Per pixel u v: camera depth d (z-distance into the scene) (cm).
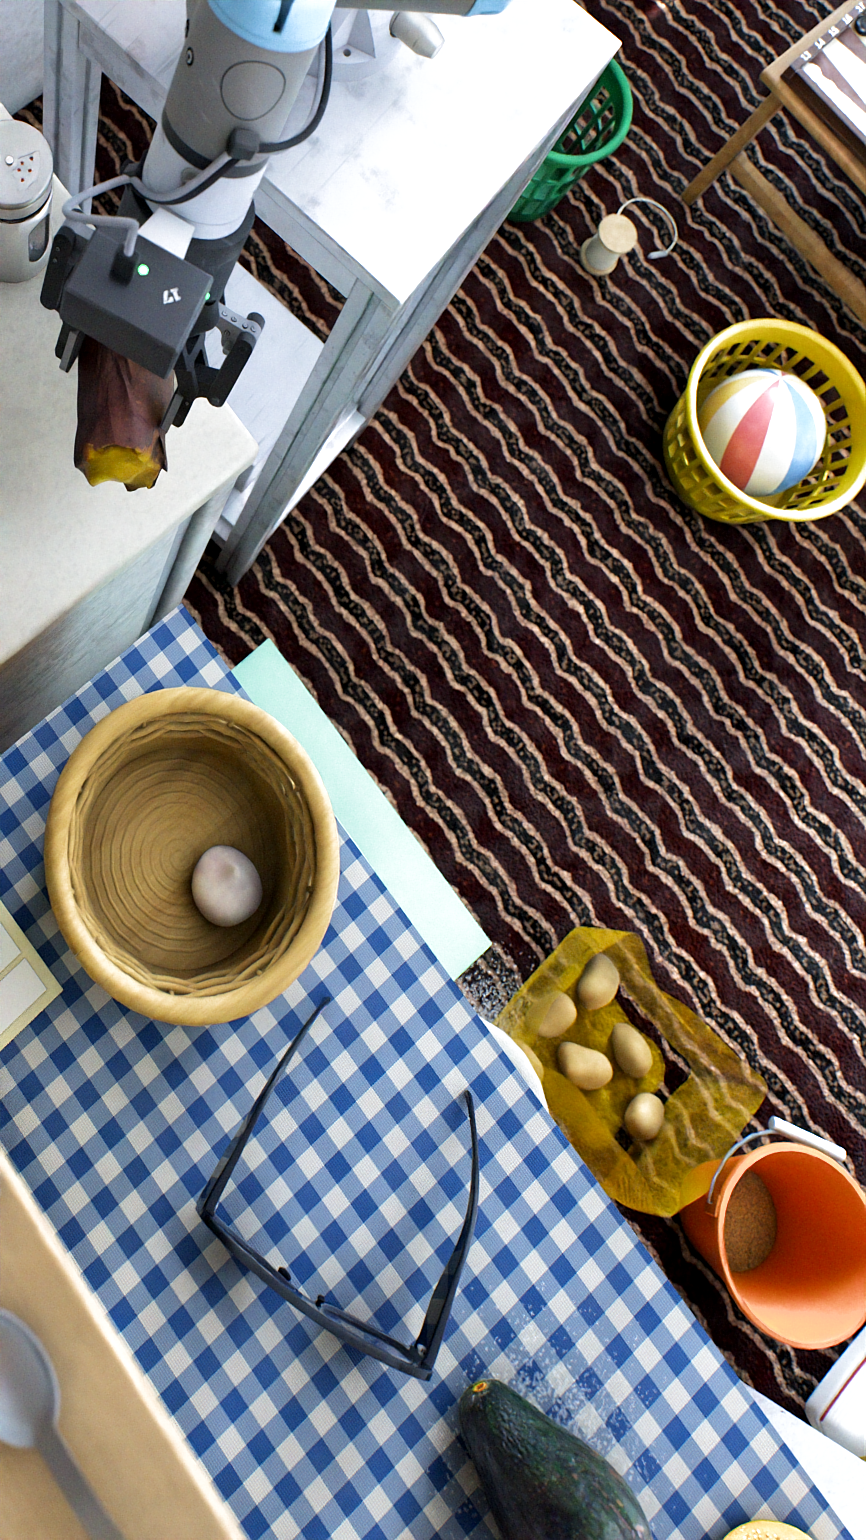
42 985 76.1
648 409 187.9
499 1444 67.7
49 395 94.3
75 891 72.2
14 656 90.4
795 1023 167.0
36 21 179.7
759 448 171.0
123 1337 71.8
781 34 205.4
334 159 98.0
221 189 64.2
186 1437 70.7
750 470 172.9
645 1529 64.9
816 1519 71.1
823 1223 151.1
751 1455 71.8
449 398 186.9
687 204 196.8
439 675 176.5
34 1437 36.4
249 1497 70.1
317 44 58.9
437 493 183.1
